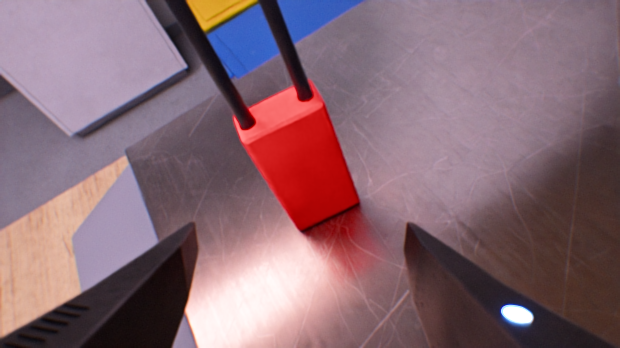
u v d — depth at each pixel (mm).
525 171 170
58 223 325
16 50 1601
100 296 86
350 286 163
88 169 1824
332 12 1028
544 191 163
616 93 179
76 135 1998
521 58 205
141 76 1883
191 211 209
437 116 199
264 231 190
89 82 1795
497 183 171
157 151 243
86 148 1916
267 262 180
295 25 1042
